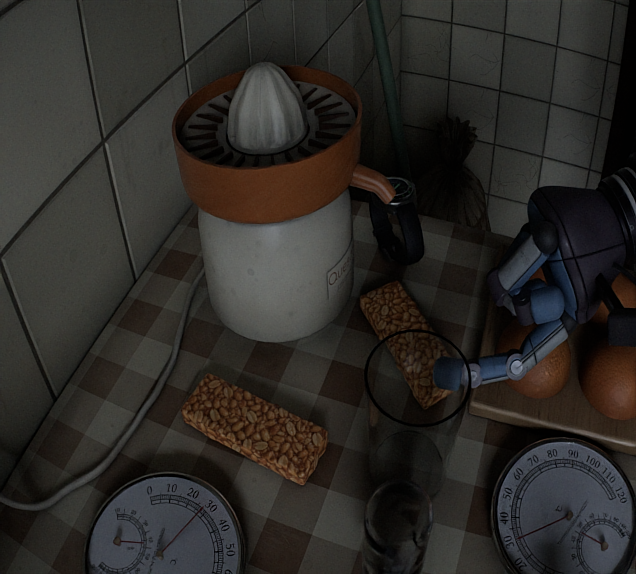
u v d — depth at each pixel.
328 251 0.495
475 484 0.433
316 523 0.419
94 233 0.523
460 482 0.435
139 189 0.581
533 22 1.399
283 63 0.861
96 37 0.464
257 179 0.420
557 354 0.459
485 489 0.429
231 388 0.486
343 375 0.510
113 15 0.478
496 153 1.664
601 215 0.380
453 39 1.519
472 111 1.620
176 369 0.520
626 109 1.412
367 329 0.544
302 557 0.401
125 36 0.503
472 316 0.550
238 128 0.456
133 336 0.549
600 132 1.491
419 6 1.499
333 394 0.497
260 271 0.481
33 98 0.408
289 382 0.508
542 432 0.456
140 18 0.518
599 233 0.376
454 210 1.450
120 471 0.450
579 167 1.579
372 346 0.531
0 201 0.397
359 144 0.473
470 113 1.626
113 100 0.510
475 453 0.452
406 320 0.529
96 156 0.504
